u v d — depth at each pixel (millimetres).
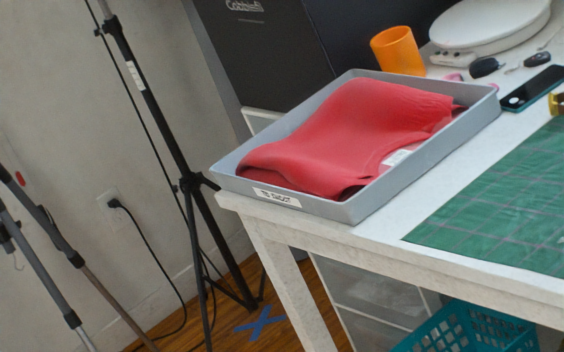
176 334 3915
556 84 2450
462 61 2672
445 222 2201
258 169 2596
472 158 2353
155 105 3514
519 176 2231
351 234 2299
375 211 2331
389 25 2820
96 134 3841
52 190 3793
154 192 3960
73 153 3812
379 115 2544
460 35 2710
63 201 3815
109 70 3836
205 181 3606
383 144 2490
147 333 3987
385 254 2243
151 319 3995
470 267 2059
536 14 2656
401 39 2674
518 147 2317
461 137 2403
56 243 3407
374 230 2276
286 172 2472
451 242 2141
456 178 2315
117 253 3924
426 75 2732
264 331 3735
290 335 3664
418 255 2159
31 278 3794
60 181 3803
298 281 2704
